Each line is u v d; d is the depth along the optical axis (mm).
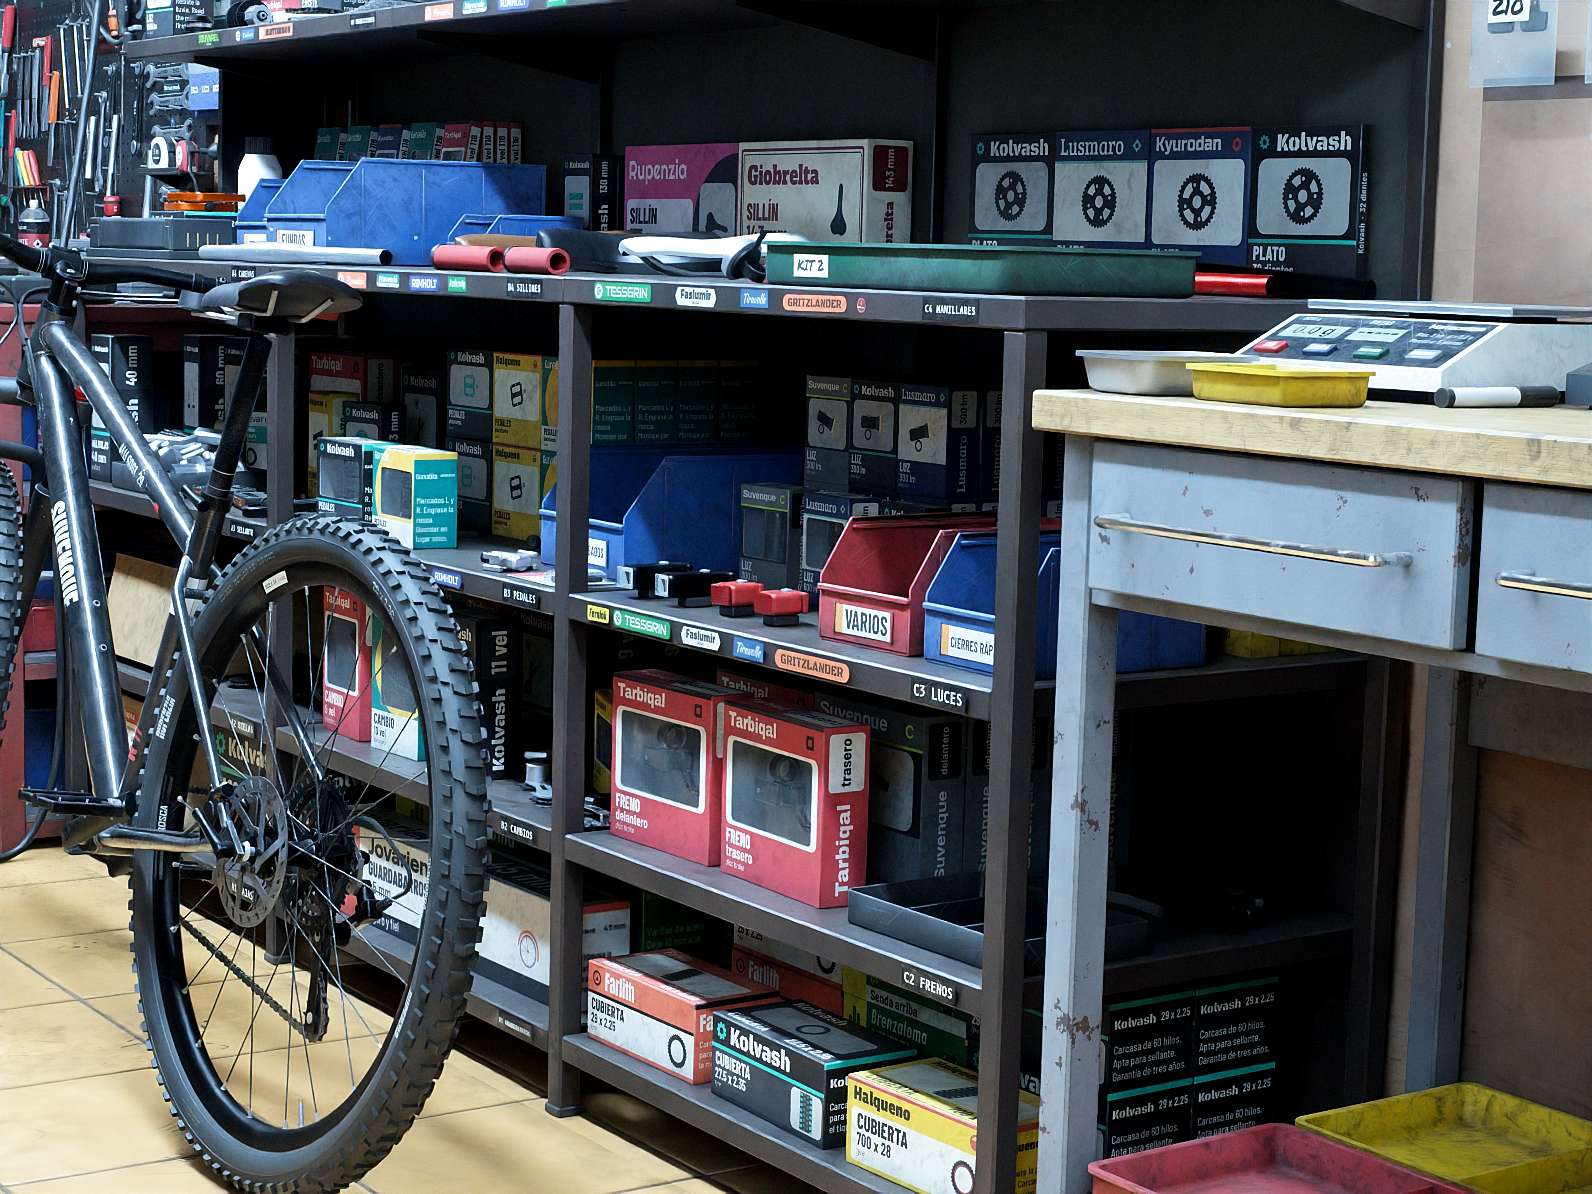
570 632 3216
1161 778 3173
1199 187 3038
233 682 4231
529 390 3731
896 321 2663
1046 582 2629
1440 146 2788
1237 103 3018
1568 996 2706
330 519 2982
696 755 3195
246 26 4300
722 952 3482
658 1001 3138
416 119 4597
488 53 3979
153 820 3230
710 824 3083
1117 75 3176
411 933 3675
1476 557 2108
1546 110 2675
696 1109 3031
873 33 3373
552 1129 3240
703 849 3094
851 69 3596
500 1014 3384
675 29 3796
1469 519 2081
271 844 2958
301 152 4830
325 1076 3421
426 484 3619
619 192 3981
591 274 3474
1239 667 2759
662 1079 3108
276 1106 3296
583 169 3970
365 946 3693
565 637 3215
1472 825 2779
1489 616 2054
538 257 3293
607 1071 3185
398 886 3699
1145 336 3159
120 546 5021
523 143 4307
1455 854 2769
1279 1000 3032
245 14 4479
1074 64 3236
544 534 3468
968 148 3405
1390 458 2111
